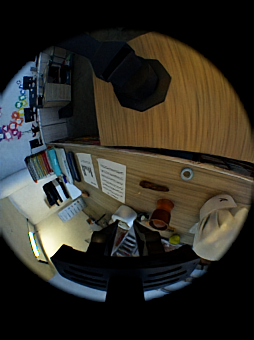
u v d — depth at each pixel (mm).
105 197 687
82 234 3911
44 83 991
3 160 2002
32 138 3296
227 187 166
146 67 122
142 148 651
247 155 83
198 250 126
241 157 100
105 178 573
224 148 137
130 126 305
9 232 1089
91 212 4436
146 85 160
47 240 2968
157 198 390
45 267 1383
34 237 2601
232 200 137
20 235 1607
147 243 71
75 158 748
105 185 608
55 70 1023
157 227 308
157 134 261
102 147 498
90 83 1273
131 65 118
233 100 68
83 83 1362
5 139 1928
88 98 1469
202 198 248
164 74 150
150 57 140
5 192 1805
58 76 1112
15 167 2670
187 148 218
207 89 106
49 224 4041
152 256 52
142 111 251
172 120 214
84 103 1590
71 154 726
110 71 125
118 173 480
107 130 374
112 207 694
